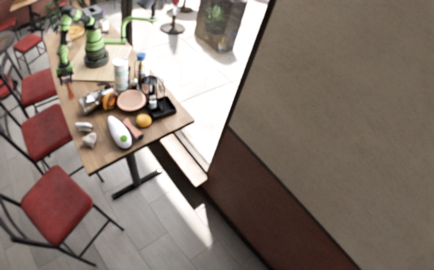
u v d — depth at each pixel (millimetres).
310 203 980
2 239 1180
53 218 898
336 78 639
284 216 1188
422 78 415
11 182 1514
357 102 615
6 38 1677
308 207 1002
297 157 929
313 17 596
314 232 1039
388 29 436
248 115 1059
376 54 499
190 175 1763
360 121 633
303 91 763
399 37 421
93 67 1187
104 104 995
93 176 1839
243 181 1363
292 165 973
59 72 878
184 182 2038
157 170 2006
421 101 442
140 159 2069
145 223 1723
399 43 429
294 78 768
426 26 344
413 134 495
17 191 1494
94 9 1483
